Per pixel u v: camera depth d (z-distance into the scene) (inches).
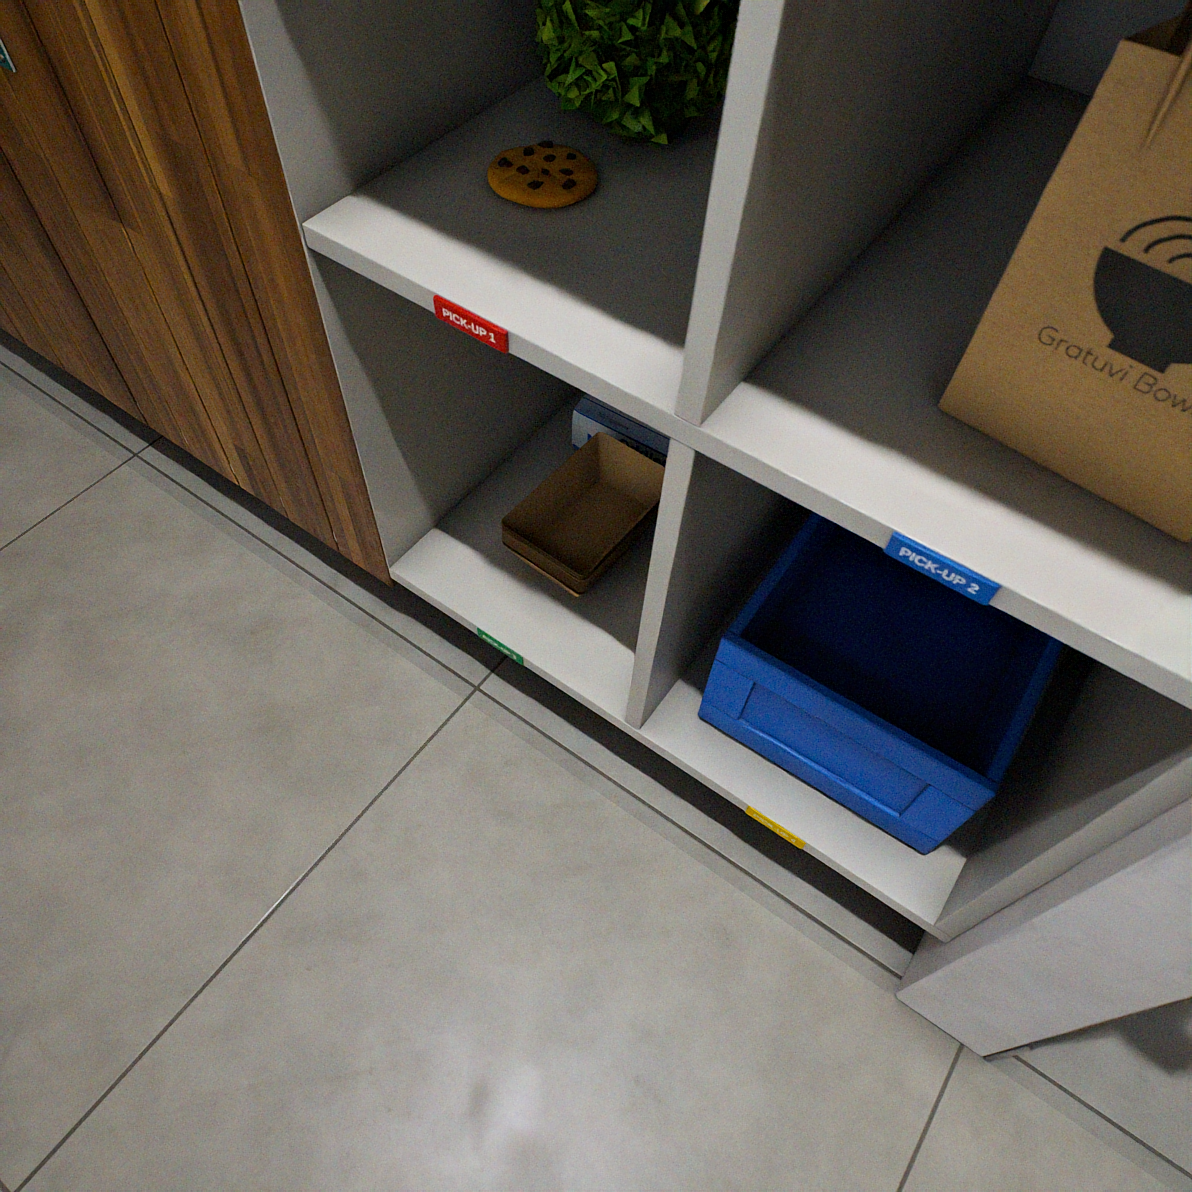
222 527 43.52
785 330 21.31
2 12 25.01
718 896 34.13
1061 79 29.06
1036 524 18.39
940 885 29.98
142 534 43.12
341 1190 28.46
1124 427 17.39
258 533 43.39
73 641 39.61
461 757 37.05
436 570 36.74
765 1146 29.52
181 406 38.18
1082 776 23.47
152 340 35.03
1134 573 17.74
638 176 25.30
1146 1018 32.14
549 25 24.10
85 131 26.85
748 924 33.58
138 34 21.91
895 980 32.61
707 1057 30.97
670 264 23.01
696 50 23.79
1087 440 18.11
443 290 22.11
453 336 31.94
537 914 33.54
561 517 36.86
